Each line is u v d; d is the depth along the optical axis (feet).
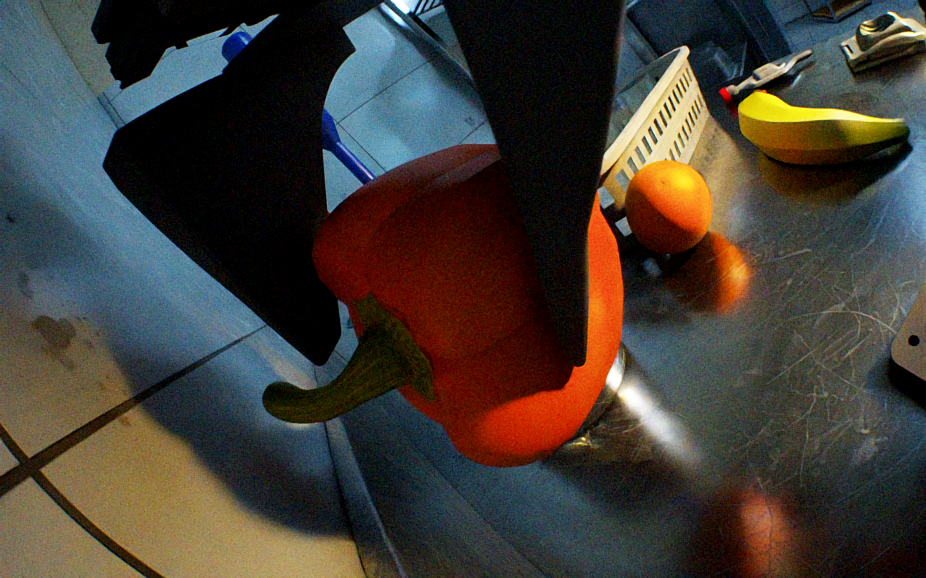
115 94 1.810
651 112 1.034
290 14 0.236
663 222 0.764
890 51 0.443
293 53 0.306
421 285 0.198
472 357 0.207
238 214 0.242
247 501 0.240
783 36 4.008
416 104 2.954
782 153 0.683
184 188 0.204
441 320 0.200
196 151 0.213
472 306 0.194
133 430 0.183
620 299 0.285
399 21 2.938
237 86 0.249
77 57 1.584
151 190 0.188
